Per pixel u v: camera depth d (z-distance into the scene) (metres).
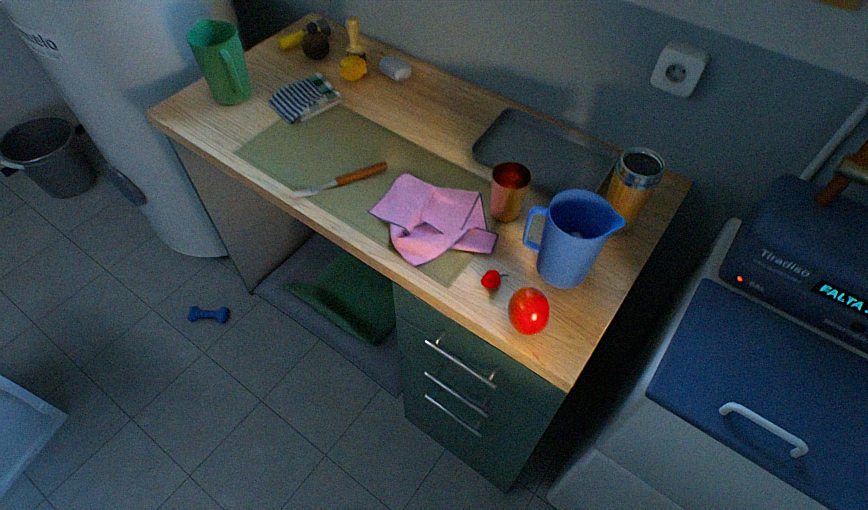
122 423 1.694
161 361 1.824
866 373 0.863
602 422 1.197
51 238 2.140
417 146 1.208
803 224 0.873
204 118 1.259
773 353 0.882
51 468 1.609
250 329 1.902
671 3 0.945
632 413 0.925
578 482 1.296
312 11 1.566
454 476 1.609
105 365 1.812
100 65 1.319
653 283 1.452
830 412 0.823
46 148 2.279
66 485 1.580
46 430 1.652
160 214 1.812
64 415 1.689
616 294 0.975
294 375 1.799
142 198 1.736
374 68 1.389
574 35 1.102
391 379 1.699
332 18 1.532
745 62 0.935
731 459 0.828
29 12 1.217
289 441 1.666
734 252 0.936
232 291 1.998
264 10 1.709
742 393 0.840
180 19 1.330
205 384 1.776
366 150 1.198
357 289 1.921
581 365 0.889
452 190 1.112
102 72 1.335
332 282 1.939
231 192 1.625
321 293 1.820
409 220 1.048
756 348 0.888
